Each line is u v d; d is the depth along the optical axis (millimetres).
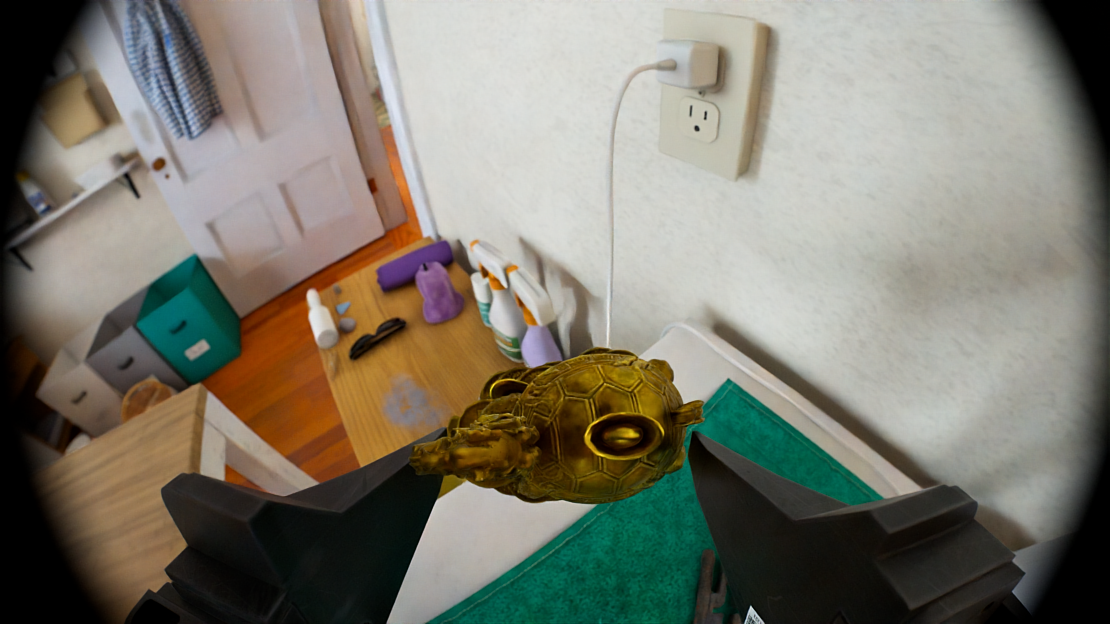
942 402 188
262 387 1268
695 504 221
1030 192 100
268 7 991
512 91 446
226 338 1319
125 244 1040
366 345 740
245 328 1538
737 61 196
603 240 458
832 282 241
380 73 784
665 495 228
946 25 100
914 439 217
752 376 294
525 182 537
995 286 134
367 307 839
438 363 709
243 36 988
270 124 1286
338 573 57
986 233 130
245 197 1351
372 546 70
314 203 1639
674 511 219
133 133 831
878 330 221
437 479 106
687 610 170
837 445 238
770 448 243
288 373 1323
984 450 161
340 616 54
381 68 771
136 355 996
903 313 199
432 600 185
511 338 651
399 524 83
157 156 952
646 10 245
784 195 244
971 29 91
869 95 157
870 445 259
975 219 134
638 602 178
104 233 940
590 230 469
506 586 190
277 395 1240
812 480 218
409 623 172
